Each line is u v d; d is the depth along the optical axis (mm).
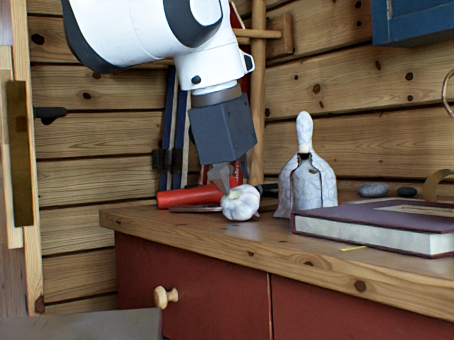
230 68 787
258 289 710
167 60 1787
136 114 1914
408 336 514
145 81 1930
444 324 481
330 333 602
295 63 1433
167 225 869
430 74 1097
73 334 546
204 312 829
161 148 1852
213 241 755
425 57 1104
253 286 719
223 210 855
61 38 1796
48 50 1777
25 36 840
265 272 695
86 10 719
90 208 1839
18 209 836
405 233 560
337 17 1299
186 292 873
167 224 870
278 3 1486
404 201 762
